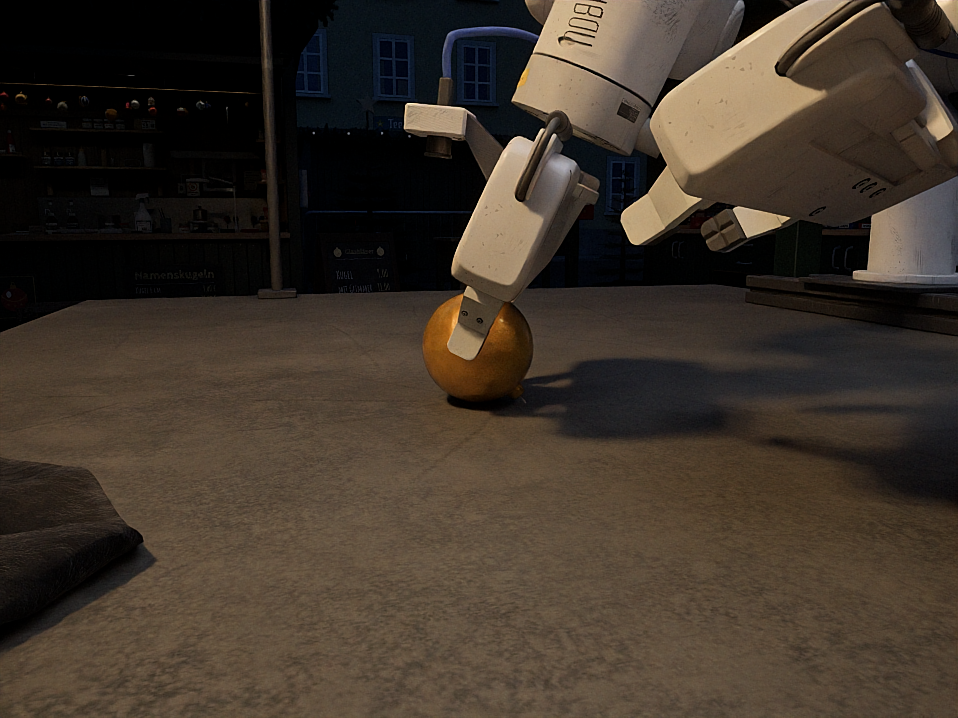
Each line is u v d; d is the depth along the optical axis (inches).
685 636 7.51
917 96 9.66
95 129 259.53
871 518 10.54
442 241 239.48
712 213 213.89
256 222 289.01
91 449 13.95
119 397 18.31
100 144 267.70
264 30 42.43
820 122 9.06
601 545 9.71
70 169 263.58
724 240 14.82
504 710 6.36
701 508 10.98
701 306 39.64
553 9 15.21
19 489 10.20
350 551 9.54
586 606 8.13
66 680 6.74
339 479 12.30
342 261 180.79
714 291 49.17
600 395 18.48
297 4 175.01
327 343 26.97
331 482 12.15
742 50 9.13
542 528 10.27
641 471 12.68
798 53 8.51
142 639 7.45
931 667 6.91
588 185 17.59
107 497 11.44
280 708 6.38
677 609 8.05
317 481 12.20
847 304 34.43
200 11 170.85
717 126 9.35
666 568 9.04
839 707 6.35
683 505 11.10
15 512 9.79
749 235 14.76
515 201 12.99
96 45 140.70
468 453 13.72
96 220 271.19
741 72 9.14
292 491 11.73
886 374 21.04
